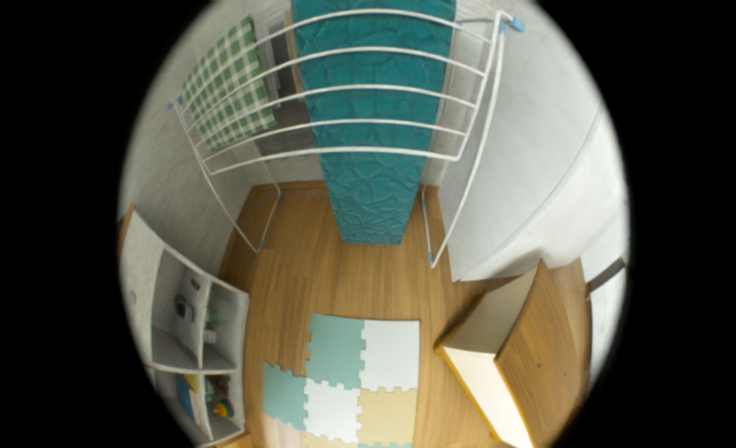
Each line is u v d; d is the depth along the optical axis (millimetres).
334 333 626
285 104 437
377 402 477
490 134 409
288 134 553
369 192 458
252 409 366
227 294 597
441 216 928
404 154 349
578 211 169
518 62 157
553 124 134
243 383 435
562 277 653
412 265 787
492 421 273
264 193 1036
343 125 293
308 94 223
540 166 213
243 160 802
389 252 821
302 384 498
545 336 191
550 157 173
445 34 126
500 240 399
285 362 546
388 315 676
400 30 136
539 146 202
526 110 211
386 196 470
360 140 323
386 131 303
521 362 182
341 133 308
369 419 434
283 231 878
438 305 689
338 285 740
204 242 559
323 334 621
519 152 284
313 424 397
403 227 603
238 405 311
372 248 831
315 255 810
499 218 406
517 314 272
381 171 394
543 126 169
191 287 347
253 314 637
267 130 515
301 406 439
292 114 475
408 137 311
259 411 374
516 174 311
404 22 123
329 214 932
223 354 434
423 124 269
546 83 101
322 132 305
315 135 310
